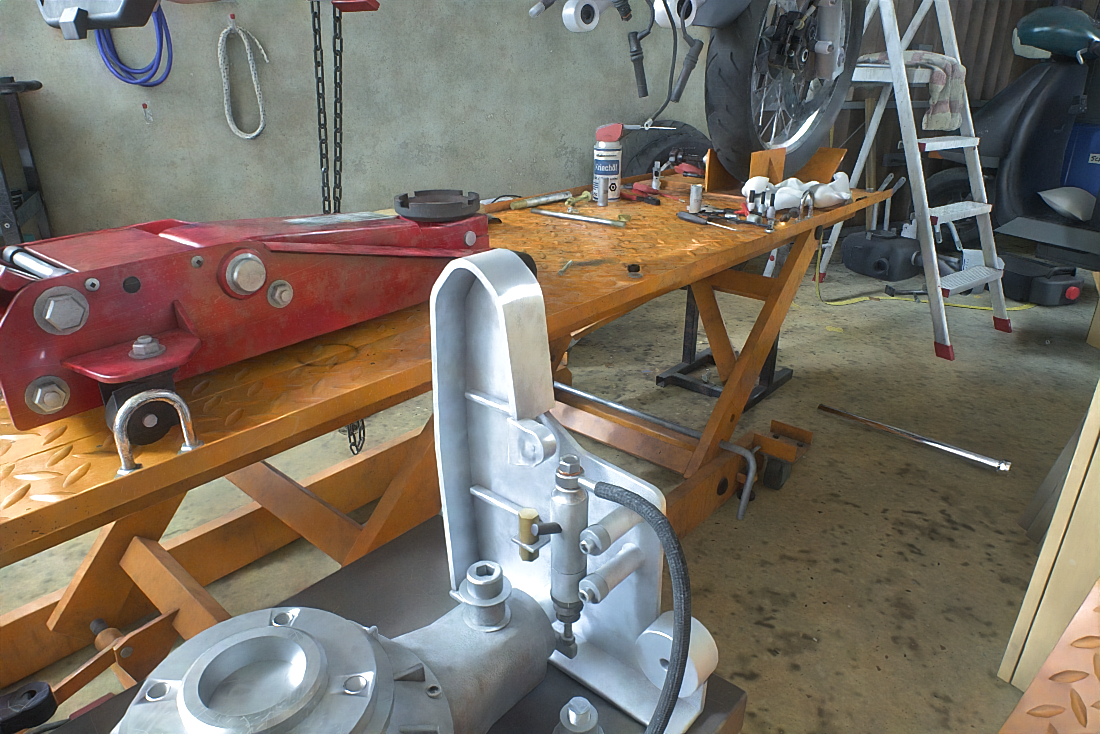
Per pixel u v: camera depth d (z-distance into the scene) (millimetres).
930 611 1203
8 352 564
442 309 533
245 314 719
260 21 2258
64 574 1287
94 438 634
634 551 503
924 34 3493
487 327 540
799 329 2483
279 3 2262
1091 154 3120
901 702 1029
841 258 3384
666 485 1571
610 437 1563
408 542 706
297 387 733
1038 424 1828
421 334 877
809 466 1643
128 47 2128
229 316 706
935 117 2273
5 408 689
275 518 1328
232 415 674
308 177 2496
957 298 2817
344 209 2590
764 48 1742
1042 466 1635
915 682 1063
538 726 509
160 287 646
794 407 1923
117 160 2223
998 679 1064
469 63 2595
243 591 1252
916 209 2209
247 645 375
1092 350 2306
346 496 1444
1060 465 1325
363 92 2473
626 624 539
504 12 2583
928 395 1991
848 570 1304
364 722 346
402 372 725
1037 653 987
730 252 1202
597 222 1458
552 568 484
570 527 462
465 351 566
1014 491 1540
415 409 1914
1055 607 952
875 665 1095
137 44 2135
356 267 811
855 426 1822
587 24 1453
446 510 601
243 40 2198
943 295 2217
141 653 949
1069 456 1307
